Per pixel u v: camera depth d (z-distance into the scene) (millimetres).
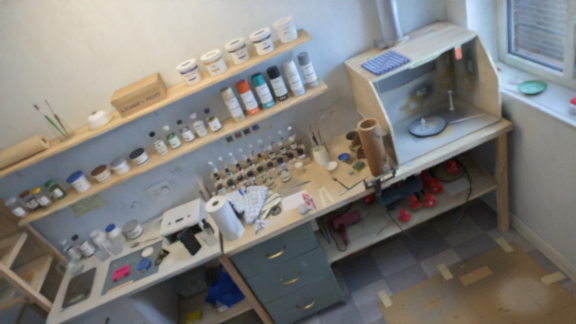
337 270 2655
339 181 2032
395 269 2500
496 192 2273
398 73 2118
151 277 1947
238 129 2040
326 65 2152
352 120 2380
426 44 1931
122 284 1981
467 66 2032
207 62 1836
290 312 2305
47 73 1835
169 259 2011
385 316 2264
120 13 1778
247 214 1976
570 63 1694
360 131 1801
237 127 2032
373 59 1979
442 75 2176
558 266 2140
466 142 1926
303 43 1854
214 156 2279
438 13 2152
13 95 1849
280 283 2151
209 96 2083
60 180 2127
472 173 2343
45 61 1806
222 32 1929
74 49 1810
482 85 1974
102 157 2117
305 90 2098
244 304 2306
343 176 2054
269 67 2018
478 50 1878
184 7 1829
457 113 2125
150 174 2240
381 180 1890
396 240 2683
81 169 2123
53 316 1973
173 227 2048
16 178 2062
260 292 2150
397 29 2002
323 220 2472
